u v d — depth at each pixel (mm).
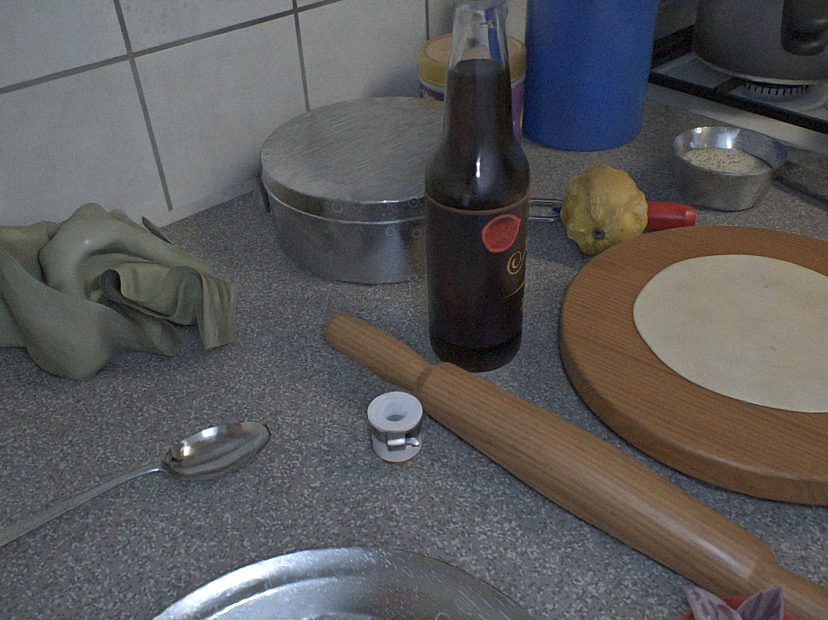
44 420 489
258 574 375
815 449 393
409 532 411
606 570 388
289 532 414
